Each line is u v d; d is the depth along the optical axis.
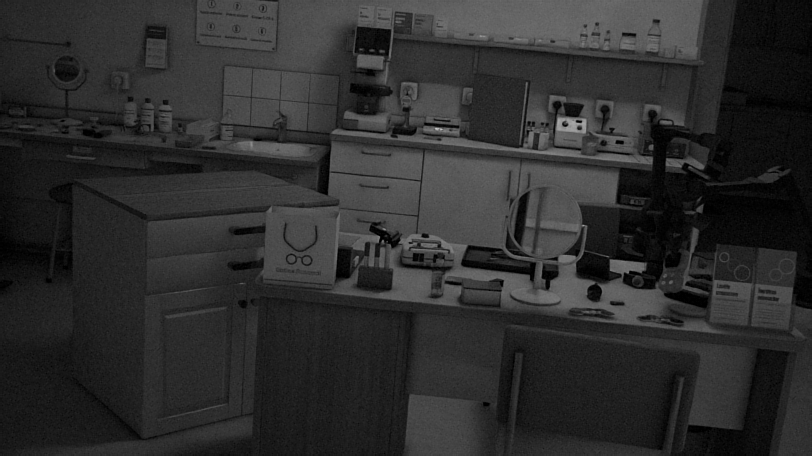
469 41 4.576
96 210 3.332
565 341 2.032
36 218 5.183
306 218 2.517
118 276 3.239
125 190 3.354
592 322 2.499
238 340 3.364
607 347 2.017
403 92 4.833
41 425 3.244
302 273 2.554
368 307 2.534
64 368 3.733
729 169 8.510
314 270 2.551
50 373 3.674
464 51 4.809
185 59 4.920
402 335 2.582
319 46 4.855
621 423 2.073
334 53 4.858
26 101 5.033
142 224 3.055
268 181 3.743
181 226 3.110
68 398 3.471
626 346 2.011
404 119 4.896
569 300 2.659
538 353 2.054
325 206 3.484
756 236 7.367
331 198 3.523
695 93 6.276
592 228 3.551
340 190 4.473
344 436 2.665
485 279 2.795
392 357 2.599
